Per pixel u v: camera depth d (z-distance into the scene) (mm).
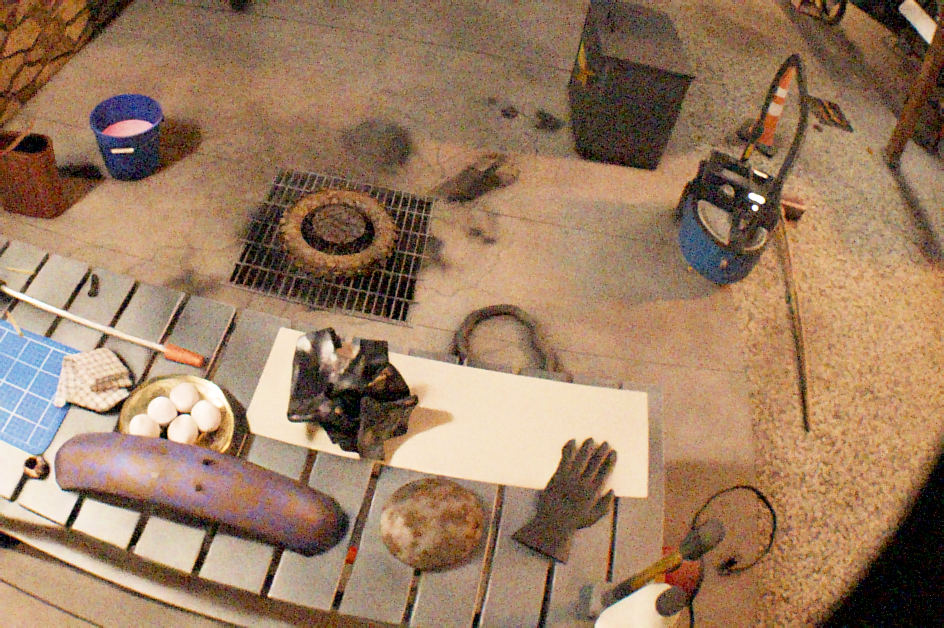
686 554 527
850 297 2021
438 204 2542
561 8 4018
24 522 1278
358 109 3035
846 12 4745
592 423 957
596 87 2605
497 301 2155
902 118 2650
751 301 2078
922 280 2019
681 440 1647
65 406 975
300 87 3167
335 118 2975
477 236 2404
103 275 1213
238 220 2452
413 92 3161
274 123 2934
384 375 968
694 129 2996
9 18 2757
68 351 1065
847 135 3012
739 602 1137
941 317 1808
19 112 2959
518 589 732
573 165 2746
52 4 3071
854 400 1611
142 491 781
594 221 2465
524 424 967
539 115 3041
